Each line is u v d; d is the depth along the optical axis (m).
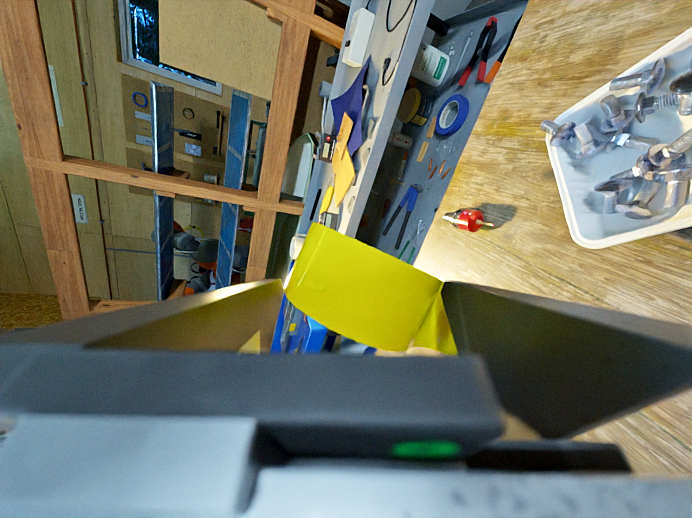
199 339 0.062
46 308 2.695
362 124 0.715
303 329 1.131
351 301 0.108
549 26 0.392
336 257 0.111
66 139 2.257
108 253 2.820
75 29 1.936
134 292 3.127
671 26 0.278
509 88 0.441
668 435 0.254
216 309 0.070
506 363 0.076
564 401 0.055
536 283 0.374
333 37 0.887
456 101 0.820
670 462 0.251
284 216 1.545
